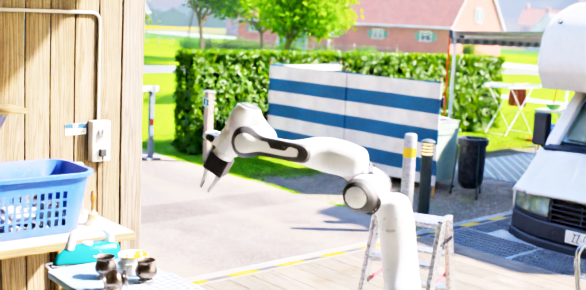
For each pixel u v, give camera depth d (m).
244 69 11.199
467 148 8.741
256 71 11.352
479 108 14.867
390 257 2.381
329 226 7.283
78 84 3.736
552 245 6.773
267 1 24.512
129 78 3.911
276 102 10.661
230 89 11.038
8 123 3.535
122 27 3.857
